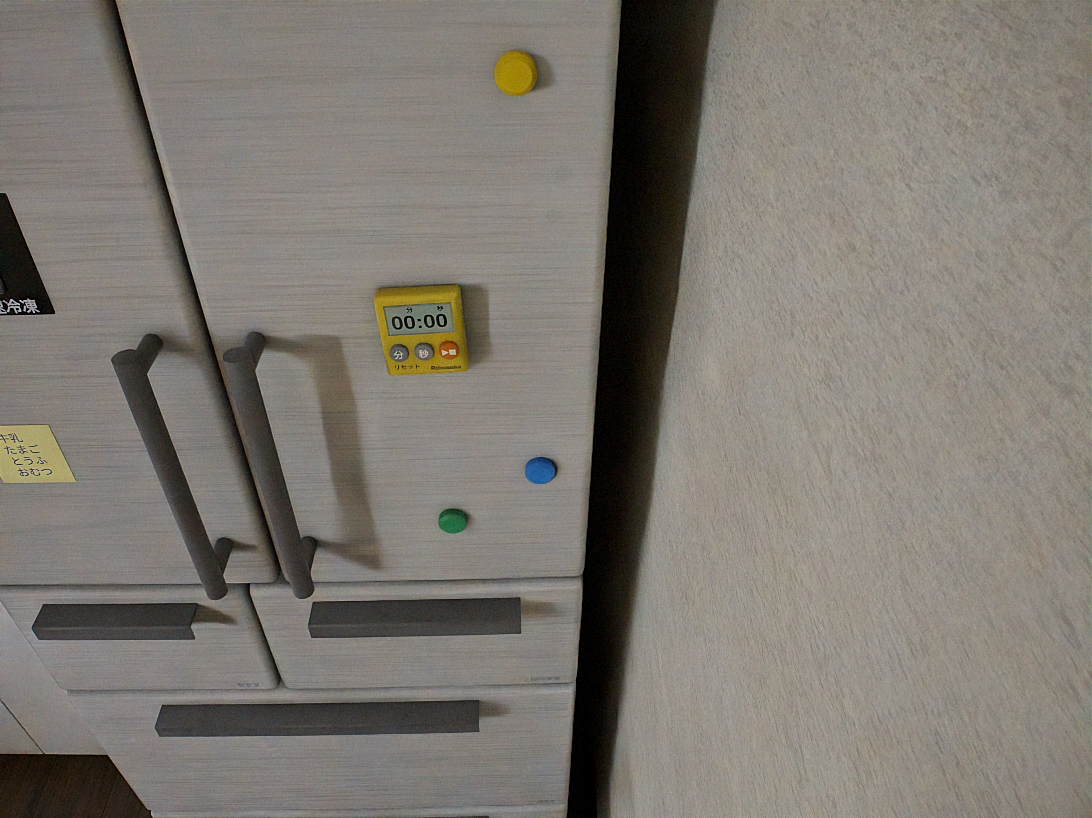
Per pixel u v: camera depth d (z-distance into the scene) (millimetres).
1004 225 246
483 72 550
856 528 361
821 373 401
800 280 428
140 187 591
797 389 436
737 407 554
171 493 711
